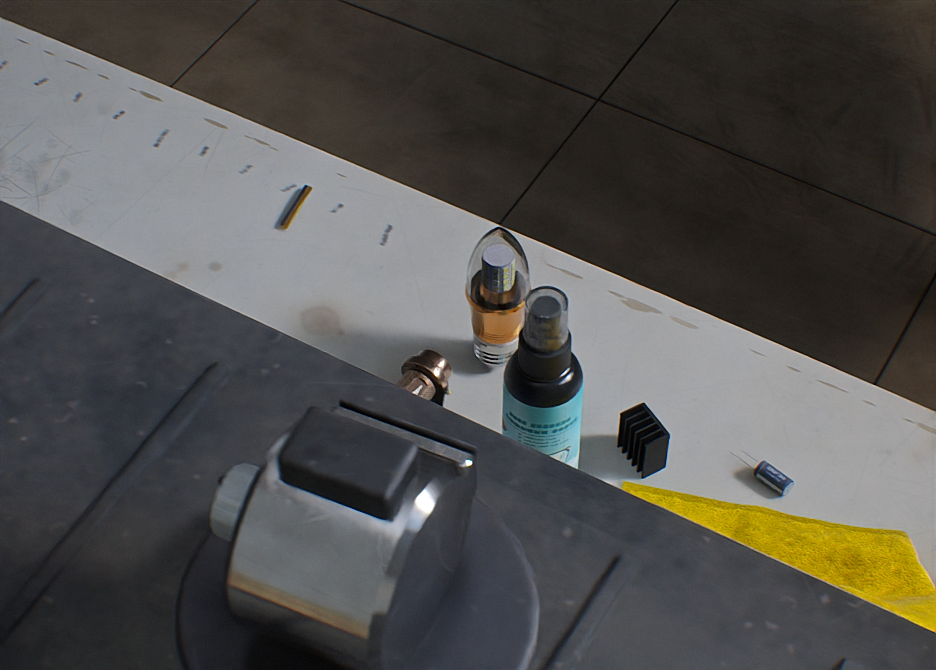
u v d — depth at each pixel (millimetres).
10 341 432
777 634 383
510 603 382
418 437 371
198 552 390
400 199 1161
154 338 432
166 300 439
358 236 1142
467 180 2213
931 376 2029
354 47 2359
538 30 2378
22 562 394
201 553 390
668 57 2347
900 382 2024
